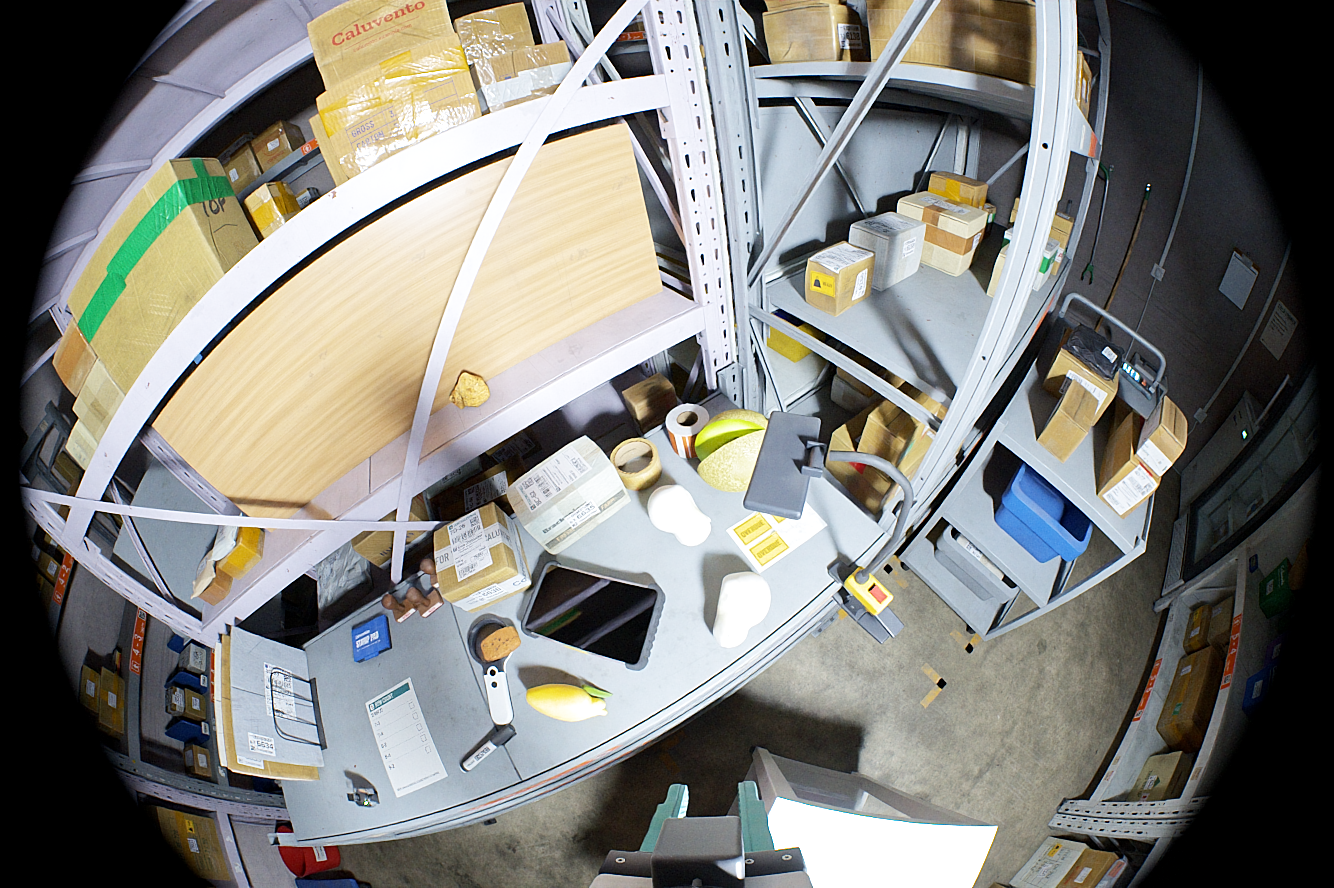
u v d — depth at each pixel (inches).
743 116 19.30
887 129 28.19
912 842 10.13
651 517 24.59
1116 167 30.09
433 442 24.19
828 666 45.80
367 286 18.34
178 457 19.14
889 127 28.12
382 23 7.94
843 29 11.24
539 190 21.32
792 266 32.03
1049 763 23.40
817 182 17.26
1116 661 27.64
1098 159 17.72
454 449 24.07
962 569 41.70
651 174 25.79
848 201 32.06
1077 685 29.27
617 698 19.39
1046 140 6.15
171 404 11.08
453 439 23.96
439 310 22.39
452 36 10.45
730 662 19.99
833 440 34.28
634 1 11.84
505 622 23.49
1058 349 26.38
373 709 18.74
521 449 44.53
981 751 30.08
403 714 18.68
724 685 29.98
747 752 39.79
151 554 12.15
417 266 19.74
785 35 13.57
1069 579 41.13
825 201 30.52
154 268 5.96
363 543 31.85
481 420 24.75
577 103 15.17
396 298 20.04
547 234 23.64
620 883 2.87
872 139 28.21
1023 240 9.37
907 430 26.33
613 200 24.59
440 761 16.47
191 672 22.19
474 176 18.37
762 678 46.68
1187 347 31.43
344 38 7.28
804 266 32.75
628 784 38.52
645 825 33.95
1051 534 25.67
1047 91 4.83
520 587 24.36
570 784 33.72
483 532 24.21
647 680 19.96
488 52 16.64
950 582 43.82
